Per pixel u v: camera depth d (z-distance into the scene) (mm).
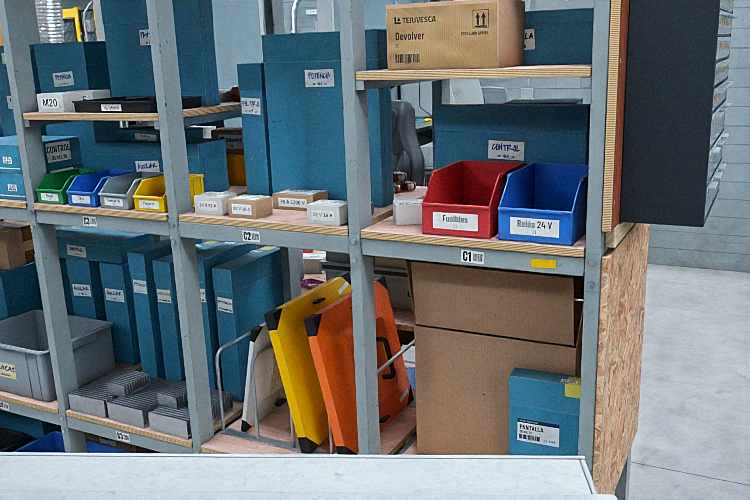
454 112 1813
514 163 1759
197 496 509
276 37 1967
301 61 1949
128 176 2141
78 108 2039
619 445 1807
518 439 1784
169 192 1936
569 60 1600
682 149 1432
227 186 2262
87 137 2433
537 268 1543
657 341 4303
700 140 1414
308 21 10713
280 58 1976
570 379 1719
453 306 1843
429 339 1905
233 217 1887
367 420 1828
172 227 1958
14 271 2815
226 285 2268
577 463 564
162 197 1956
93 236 2667
